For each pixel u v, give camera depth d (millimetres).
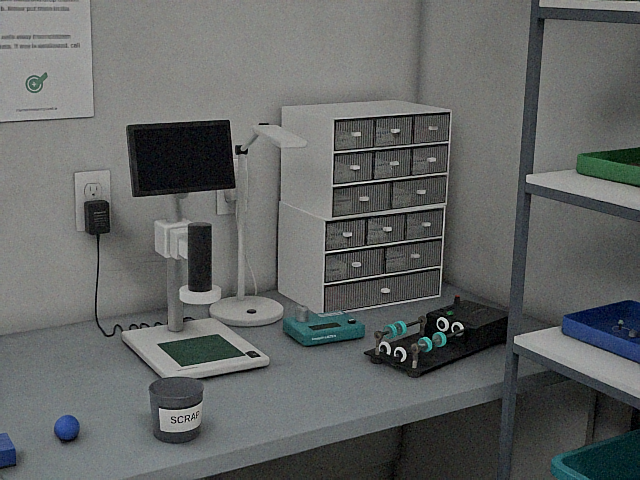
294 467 2296
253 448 1461
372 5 2169
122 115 1920
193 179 1751
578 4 1393
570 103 1898
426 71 2252
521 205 1535
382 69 2221
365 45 2183
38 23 1791
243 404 1599
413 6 2228
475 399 1687
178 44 1949
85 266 1949
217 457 1431
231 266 2126
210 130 1764
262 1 2025
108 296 1989
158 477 1385
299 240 2067
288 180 2084
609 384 1426
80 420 1529
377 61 2209
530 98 1492
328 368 1754
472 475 2242
